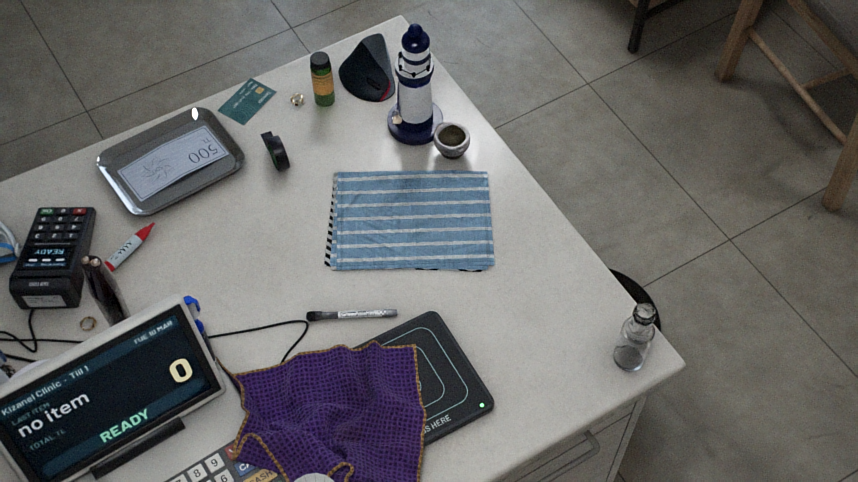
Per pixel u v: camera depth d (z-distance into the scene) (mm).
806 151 2865
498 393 1499
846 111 2938
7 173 2799
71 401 1305
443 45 3058
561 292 1587
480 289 1588
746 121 2918
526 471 1589
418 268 1605
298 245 1627
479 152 1726
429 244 1625
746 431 2438
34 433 1299
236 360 1522
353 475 1369
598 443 1564
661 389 2490
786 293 2632
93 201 1666
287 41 3059
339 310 1567
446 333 1529
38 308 1556
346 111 1768
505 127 2901
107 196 1671
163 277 1594
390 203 1665
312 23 3097
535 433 1467
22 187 1678
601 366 1523
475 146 1732
